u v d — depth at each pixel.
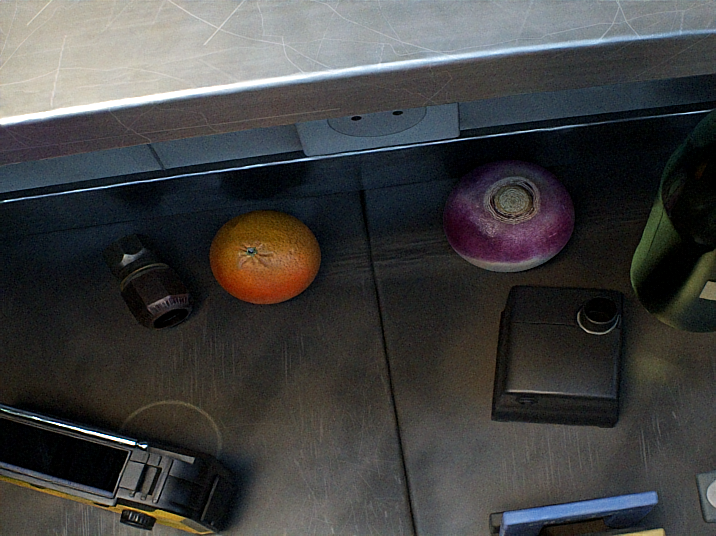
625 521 0.633
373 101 0.272
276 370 0.755
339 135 0.638
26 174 0.657
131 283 0.748
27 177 0.661
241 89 0.260
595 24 0.259
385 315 0.765
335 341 0.760
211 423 0.744
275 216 0.743
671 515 0.694
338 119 0.620
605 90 0.636
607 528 0.683
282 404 0.746
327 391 0.747
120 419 0.751
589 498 0.703
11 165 0.644
